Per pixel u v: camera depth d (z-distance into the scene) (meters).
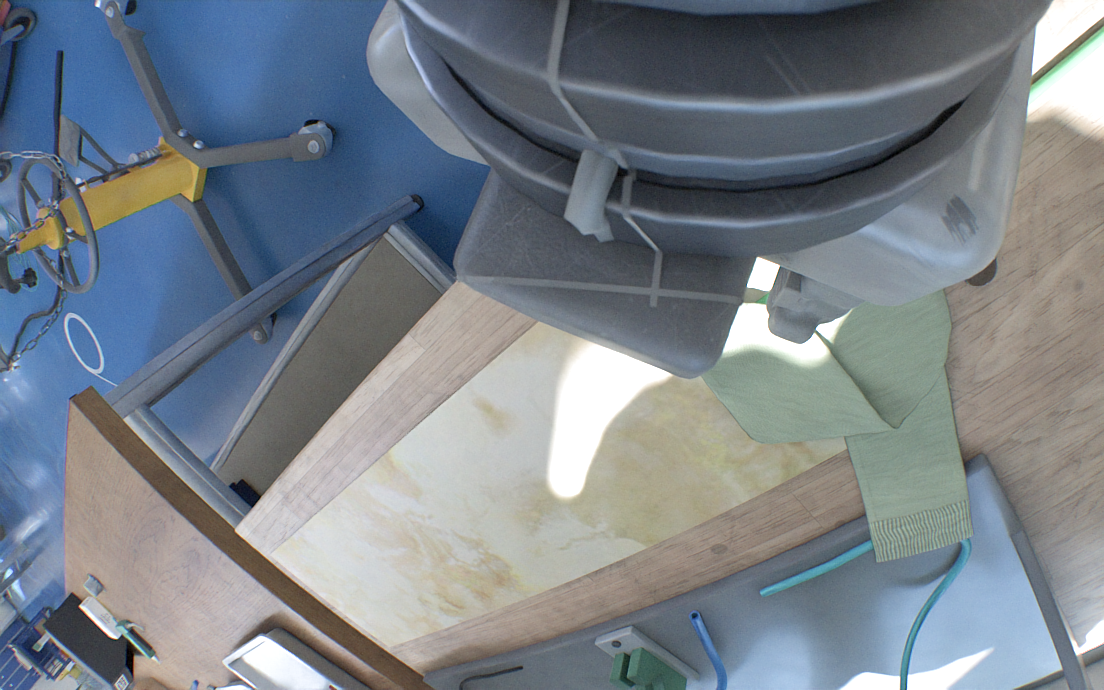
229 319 0.755
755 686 0.418
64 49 1.293
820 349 0.261
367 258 1.209
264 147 1.198
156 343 1.839
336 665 0.649
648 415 0.314
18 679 8.703
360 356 1.360
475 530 0.405
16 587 7.027
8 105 1.469
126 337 1.884
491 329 0.314
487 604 0.456
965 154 0.051
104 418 0.539
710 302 0.056
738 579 0.358
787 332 0.171
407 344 0.335
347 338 1.341
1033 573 0.258
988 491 0.272
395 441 0.381
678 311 0.056
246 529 0.518
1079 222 0.202
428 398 0.352
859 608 0.342
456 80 0.053
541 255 0.060
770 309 0.176
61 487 3.047
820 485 0.312
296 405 1.523
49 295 1.935
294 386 1.485
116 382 2.073
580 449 0.339
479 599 0.455
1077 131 0.184
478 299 0.306
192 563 0.622
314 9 1.099
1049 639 0.320
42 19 1.252
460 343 0.324
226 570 0.593
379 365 0.350
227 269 1.419
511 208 0.061
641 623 0.402
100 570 0.827
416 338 0.330
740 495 0.327
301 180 1.334
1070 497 0.271
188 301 1.671
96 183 1.453
